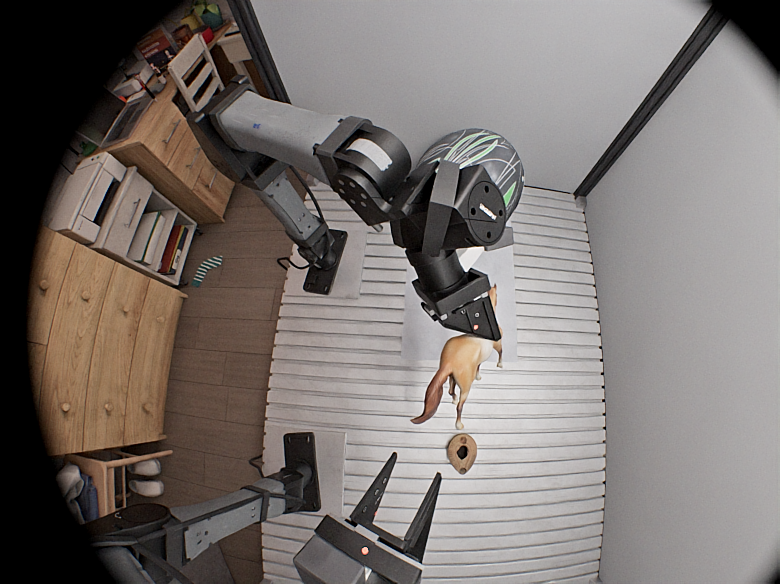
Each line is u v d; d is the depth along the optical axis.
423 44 0.399
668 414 0.443
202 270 1.378
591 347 0.692
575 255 0.740
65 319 0.611
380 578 0.182
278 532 0.515
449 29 0.370
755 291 0.288
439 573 0.525
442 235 0.230
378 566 0.177
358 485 0.561
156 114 0.784
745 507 0.256
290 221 0.438
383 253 0.693
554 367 0.659
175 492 1.084
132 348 0.951
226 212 1.482
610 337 0.648
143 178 0.920
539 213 0.763
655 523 0.419
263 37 0.344
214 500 0.299
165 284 1.253
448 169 0.214
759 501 0.237
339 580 0.123
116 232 0.832
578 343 0.679
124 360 0.904
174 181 1.042
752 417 0.278
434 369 0.647
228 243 1.435
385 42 0.392
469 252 0.316
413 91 0.500
